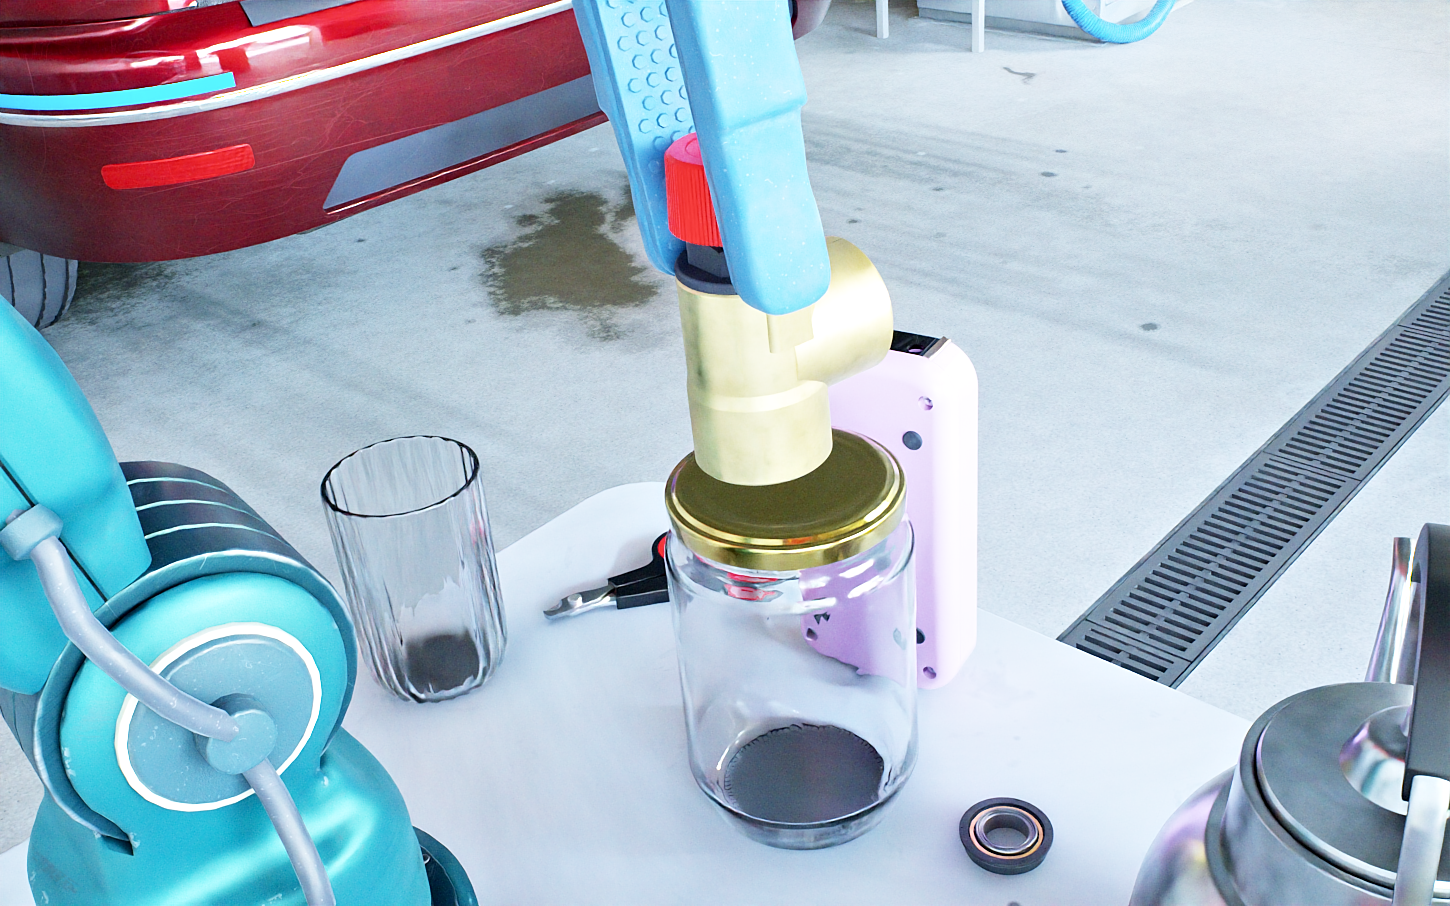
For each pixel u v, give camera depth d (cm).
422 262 305.6
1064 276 276.8
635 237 309.0
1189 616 187.6
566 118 264.6
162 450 244.4
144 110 210.3
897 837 56.5
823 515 50.0
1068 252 286.0
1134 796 57.5
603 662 67.0
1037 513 209.4
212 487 36.1
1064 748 60.0
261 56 215.2
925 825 56.9
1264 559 196.4
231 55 212.6
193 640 31.6
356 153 233.6
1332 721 40.8
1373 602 186.8
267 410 253.9
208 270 310.1
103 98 208.4
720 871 55.7
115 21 206.8
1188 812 43.6
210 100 212.8
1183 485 212.9
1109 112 354.2
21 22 205.5
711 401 31.1
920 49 411.4
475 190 340.3
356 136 230.5
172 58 209.0
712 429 31.4
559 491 224.1
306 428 247.3
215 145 216.8
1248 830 39.2
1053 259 283.7
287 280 302.5
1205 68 377.4
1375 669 49.5
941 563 59.4
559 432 239.8
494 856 57.3
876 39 423.3
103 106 209.0
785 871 55.5
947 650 61.6
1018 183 319.1
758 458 31.4
